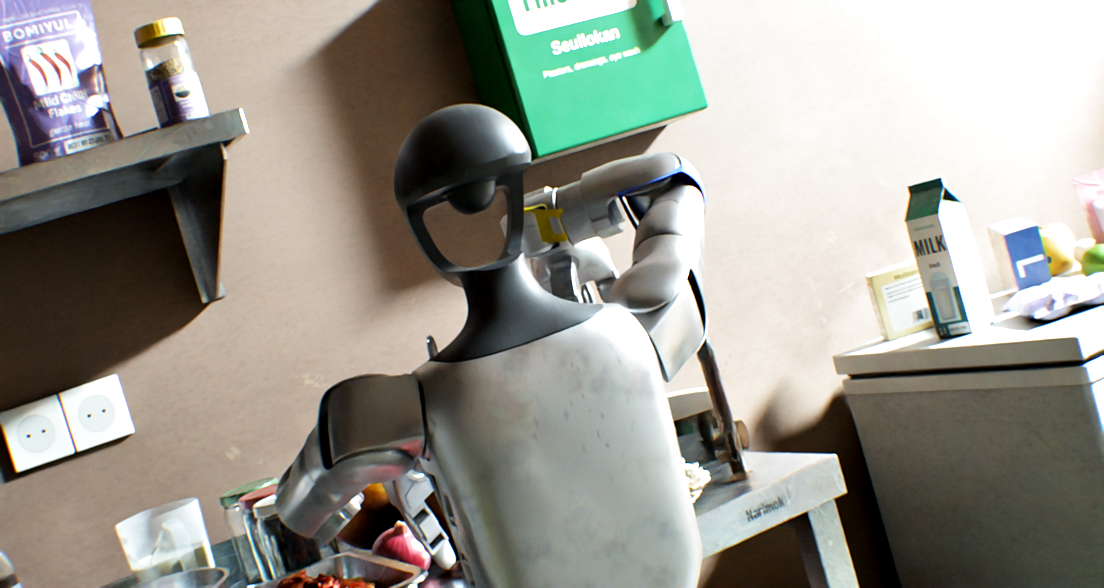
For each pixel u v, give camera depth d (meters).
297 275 2.104
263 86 2.107
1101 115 2.778
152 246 2.022
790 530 2.407
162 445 2.005
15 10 1.745
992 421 2.070
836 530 1.605
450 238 2.205
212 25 2.083
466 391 1.153
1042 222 2.691
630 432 1.183
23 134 1.727
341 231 2.137
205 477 2.025
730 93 2.431
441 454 1.157
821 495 1.587
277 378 2.079
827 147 2.502
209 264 2.002
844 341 2.483
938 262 2.171
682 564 1.198
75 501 1.950
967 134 2.634
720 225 2.401
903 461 2.292
